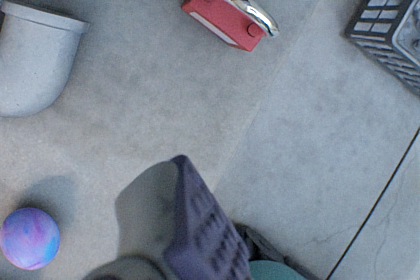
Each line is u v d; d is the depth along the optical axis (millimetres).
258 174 946
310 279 918
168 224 52
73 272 267
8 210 250
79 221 259
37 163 245
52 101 214
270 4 242
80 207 257
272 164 945
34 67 192
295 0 244
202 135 257
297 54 888
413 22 905
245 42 202
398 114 963
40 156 244
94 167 251
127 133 249
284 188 965
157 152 255
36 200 251
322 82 913
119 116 246
